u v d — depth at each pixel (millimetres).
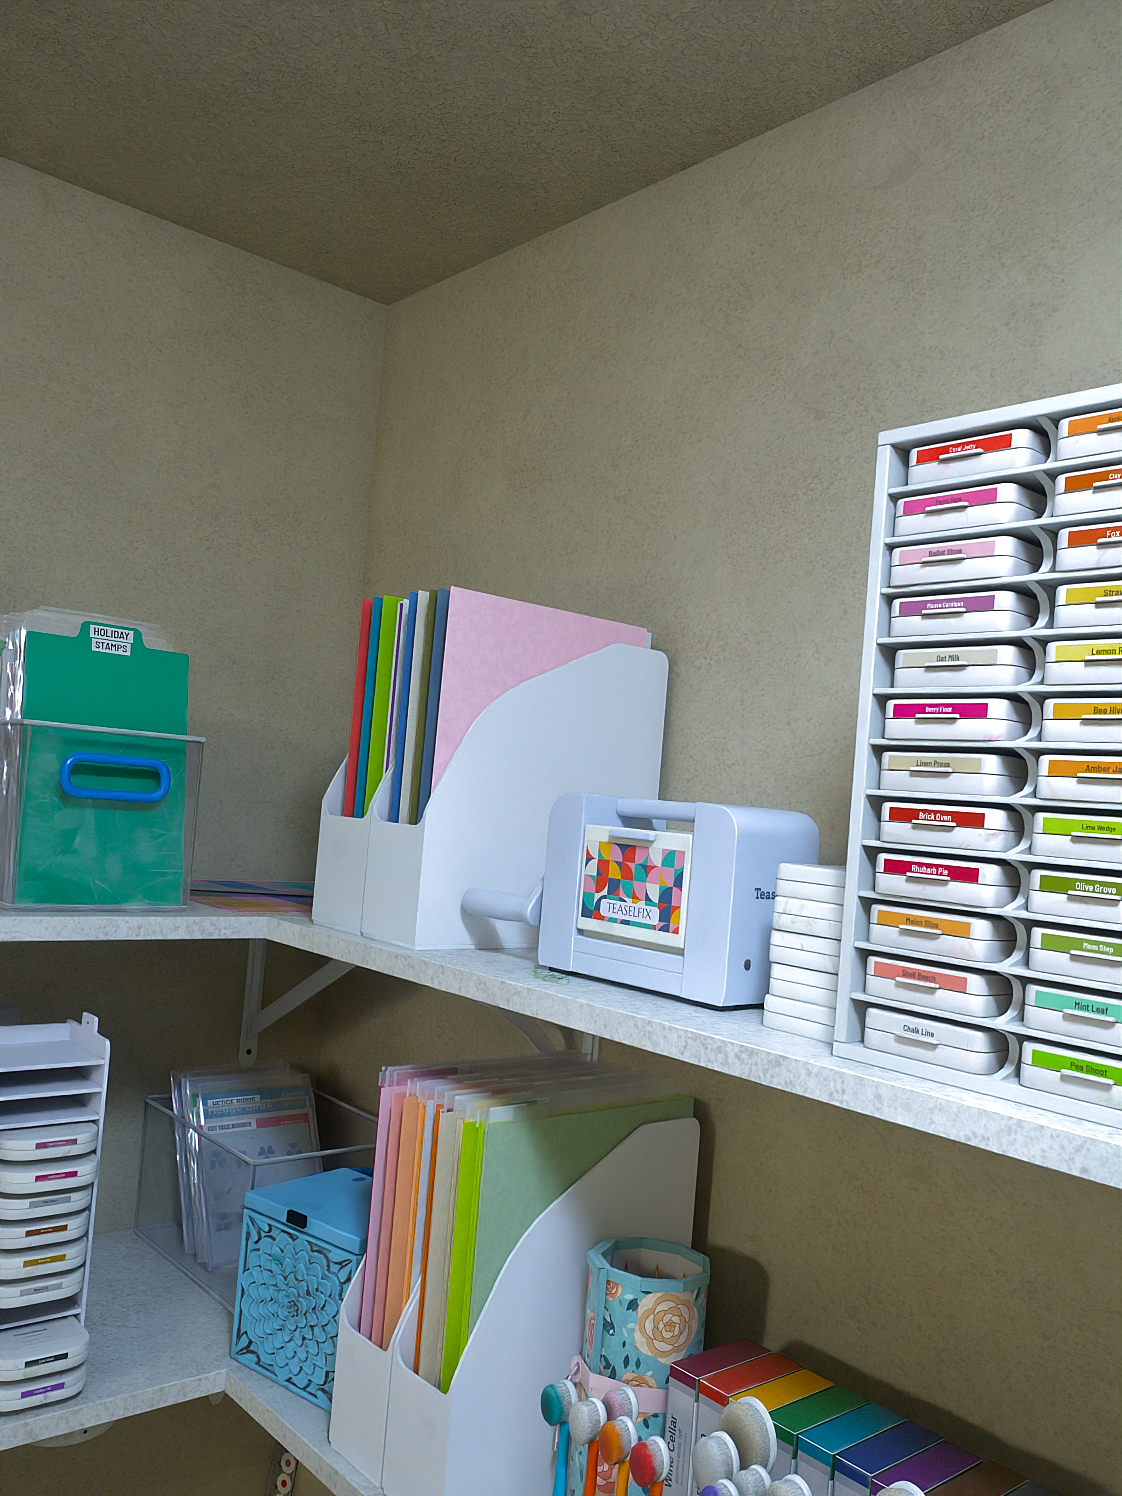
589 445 1240
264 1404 1015
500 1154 880
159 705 1075
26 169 1273
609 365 1228
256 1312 1074
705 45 978
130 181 1286
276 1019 1414
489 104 1087
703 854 785
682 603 1123
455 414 1425
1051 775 575
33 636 1011
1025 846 597
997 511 609
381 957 941
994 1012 604
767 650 1042
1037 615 620
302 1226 1038
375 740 1028
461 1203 873
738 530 1079
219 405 1418
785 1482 666
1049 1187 819
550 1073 1066
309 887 1407
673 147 1132
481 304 1405
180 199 1317
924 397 946
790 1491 661
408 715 986
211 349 1410
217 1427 1451
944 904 613
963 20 922
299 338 1482
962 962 603
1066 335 862
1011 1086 577
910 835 630
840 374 1009
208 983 1428
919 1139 894
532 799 1013
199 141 1193
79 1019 1332
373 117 1124
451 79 1054
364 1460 922
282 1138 1370
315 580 1505
